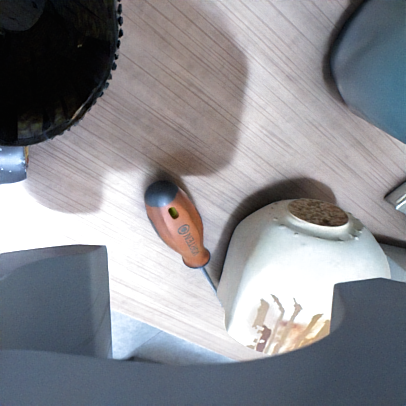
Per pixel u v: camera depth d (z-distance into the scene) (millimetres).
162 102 176
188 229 195
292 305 176
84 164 198
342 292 56
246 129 186
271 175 204
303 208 187
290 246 175
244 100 176
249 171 202
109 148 192
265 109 179
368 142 192
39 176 202
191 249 208
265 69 167
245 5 150
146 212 220
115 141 189
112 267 250
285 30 157
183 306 279
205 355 2159
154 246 238
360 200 217
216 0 149
